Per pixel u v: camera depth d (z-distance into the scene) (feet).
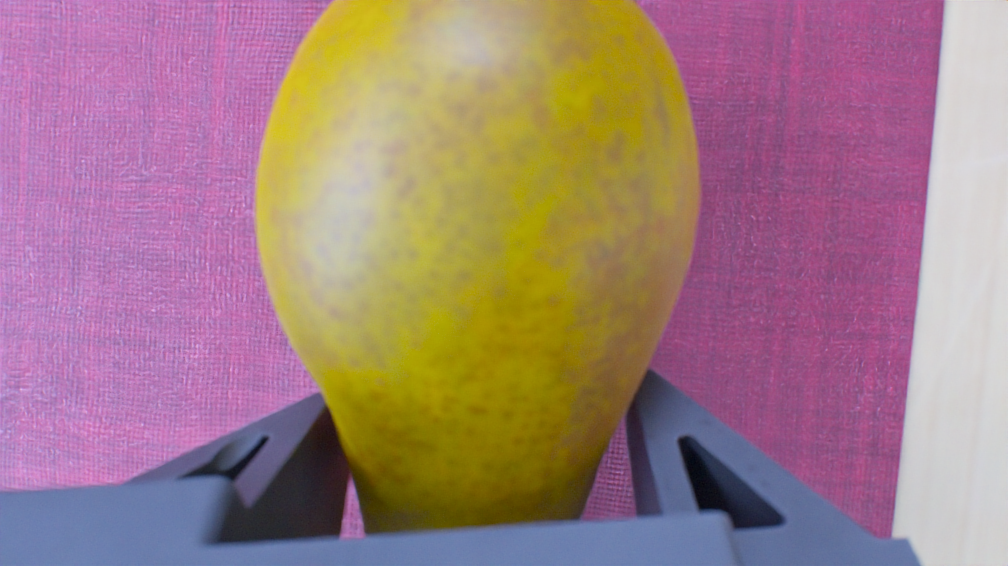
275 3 0.498
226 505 0.255
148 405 0.516
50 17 0.502
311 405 0.389
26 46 0.504
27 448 0.520
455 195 0.255
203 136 0.504
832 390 0.504
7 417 0.519
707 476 0.361
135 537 0.242
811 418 0.505
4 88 0.506
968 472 0.510
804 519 0.312
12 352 0.516
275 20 0.499
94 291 0.512
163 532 0.242
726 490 0.350
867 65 0.491
